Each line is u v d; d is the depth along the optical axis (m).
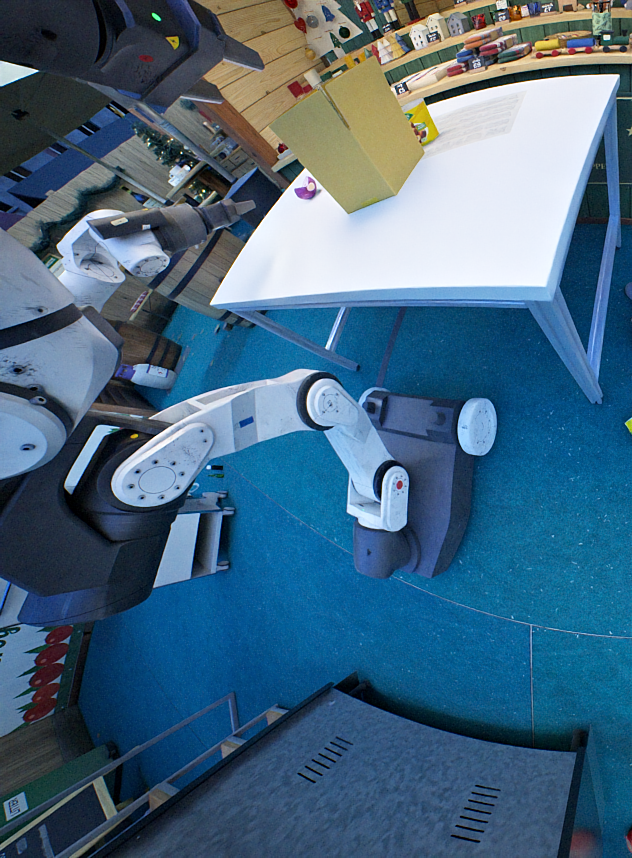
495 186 0.366
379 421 0.764
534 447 0.953
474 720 0.498
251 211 0.933
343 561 0.706
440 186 0.378
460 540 0.779
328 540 0.730
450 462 0.766
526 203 0.348
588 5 0.572
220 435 0.174
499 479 0.908
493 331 1.114
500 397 1.016
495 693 0.571
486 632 0.683
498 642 0.671
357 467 0.529
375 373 1.039
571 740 0.499
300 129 0.187
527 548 0.823
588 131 0.423
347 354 1.072
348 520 0.784
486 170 0.386
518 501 0.883
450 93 0.638
